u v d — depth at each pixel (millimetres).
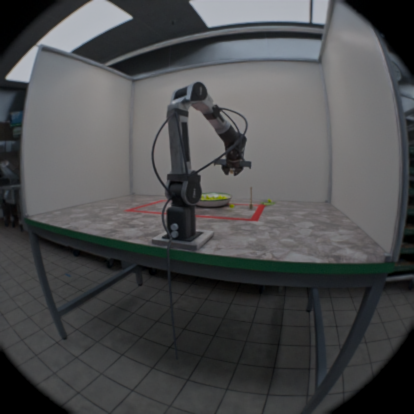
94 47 2192
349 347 438
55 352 882
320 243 575
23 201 886
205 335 1253
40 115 936
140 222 867
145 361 988
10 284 1483
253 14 1676
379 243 493
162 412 631
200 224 837
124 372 875
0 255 2068
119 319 1371
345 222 788
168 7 1589
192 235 628
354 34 451
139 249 621
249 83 1368
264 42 2020
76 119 1203
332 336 1050
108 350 1032
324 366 636
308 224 792
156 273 2169
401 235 359
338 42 658
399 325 860
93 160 1398
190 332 1285
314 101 1231
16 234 3063
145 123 1694
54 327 1117
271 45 1999
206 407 674
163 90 1599
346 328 1082
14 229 3358
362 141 655
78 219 900
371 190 589
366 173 637
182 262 587
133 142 1758
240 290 1824
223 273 550
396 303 1119
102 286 1429
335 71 853
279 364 925
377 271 393
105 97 1416
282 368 889
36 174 974
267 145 1398
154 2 1470
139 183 1787
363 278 418
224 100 1450
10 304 1185
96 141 1404
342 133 936
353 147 776
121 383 788
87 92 1243
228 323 1374
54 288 1637
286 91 1288
